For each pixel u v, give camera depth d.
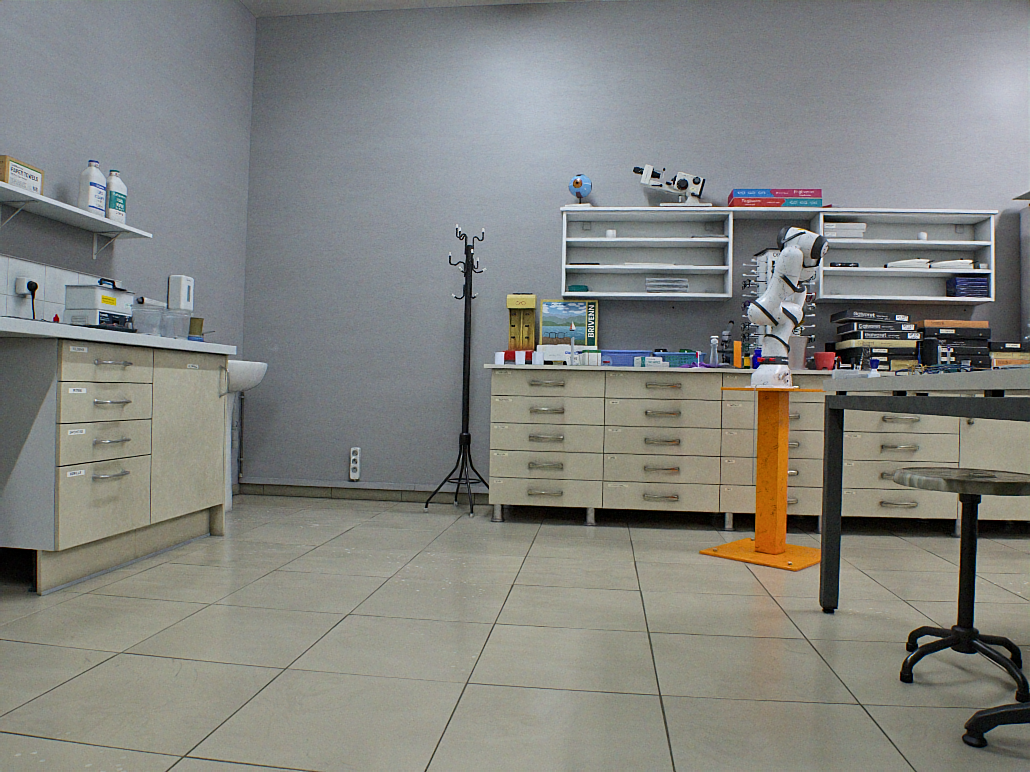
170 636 1.972
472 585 2.611
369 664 1.828
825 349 4.149
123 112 3.403
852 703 1.629
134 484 2.674
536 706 1.605
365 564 2.879
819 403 3.676
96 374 2.454
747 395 3.718
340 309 4.593
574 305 4.282
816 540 3.541
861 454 3.649
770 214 4.180
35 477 2.292
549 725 1.512
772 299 3.138
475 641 2.023
